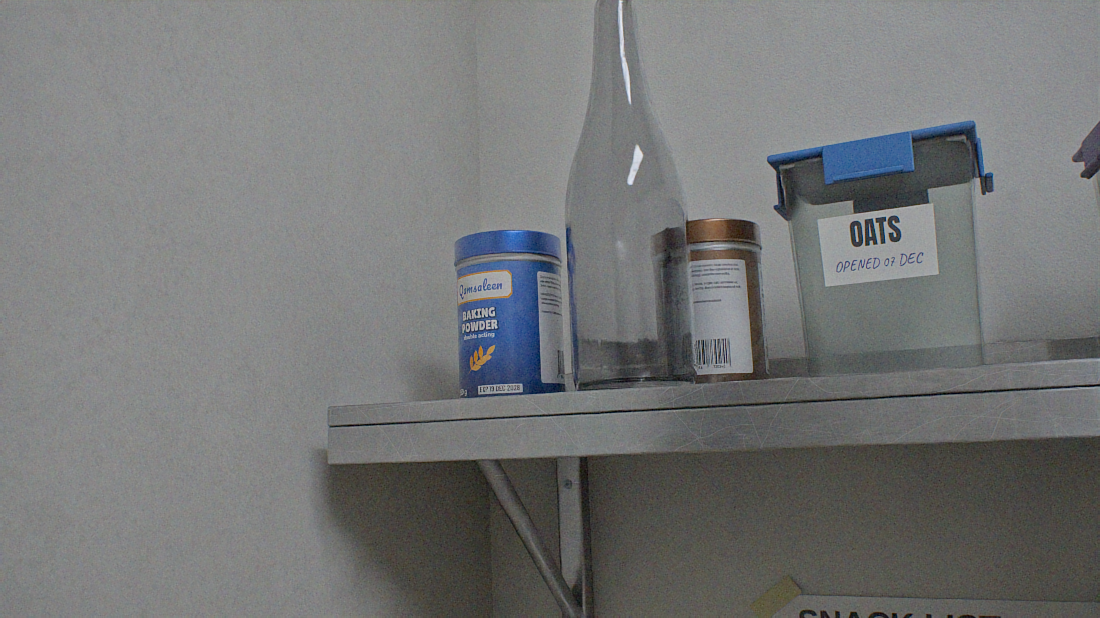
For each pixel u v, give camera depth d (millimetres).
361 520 687
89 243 476
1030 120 754
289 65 655
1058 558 706
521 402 563
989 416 464
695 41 875
